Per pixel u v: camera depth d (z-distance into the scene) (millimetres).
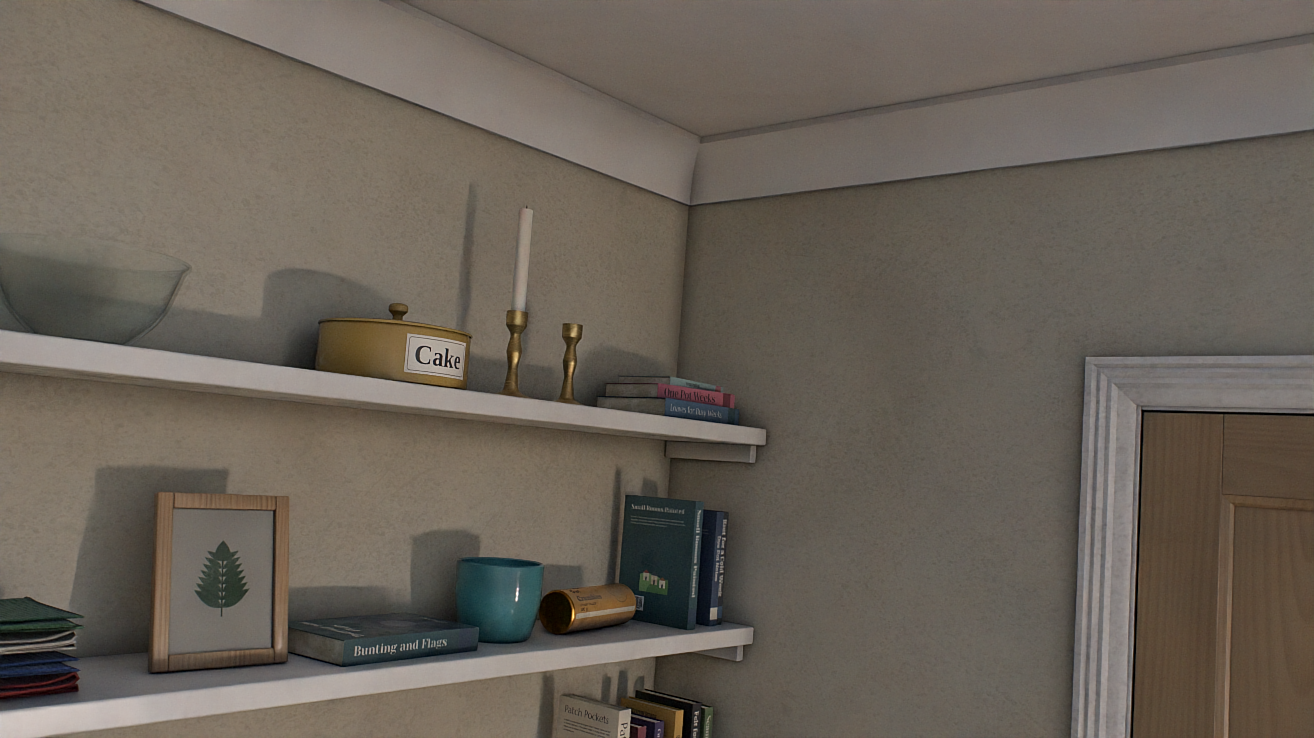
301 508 1503
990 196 1762
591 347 1946
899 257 1853
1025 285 1708
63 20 1267
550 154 1863
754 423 2001
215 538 1300
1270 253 1495
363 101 1581
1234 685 1472
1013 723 1641
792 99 1798
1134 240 1612
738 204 2083
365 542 1582
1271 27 1401
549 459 1866
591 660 1626
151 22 1345
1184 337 1552
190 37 1383
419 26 1567
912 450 1797
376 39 1562
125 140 1321
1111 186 1642
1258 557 1471
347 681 1303
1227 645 1478
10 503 1223
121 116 1317
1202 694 1485
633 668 2032
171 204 1364
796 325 1968
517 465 1810
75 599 1276
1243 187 1526
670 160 2068
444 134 1694
